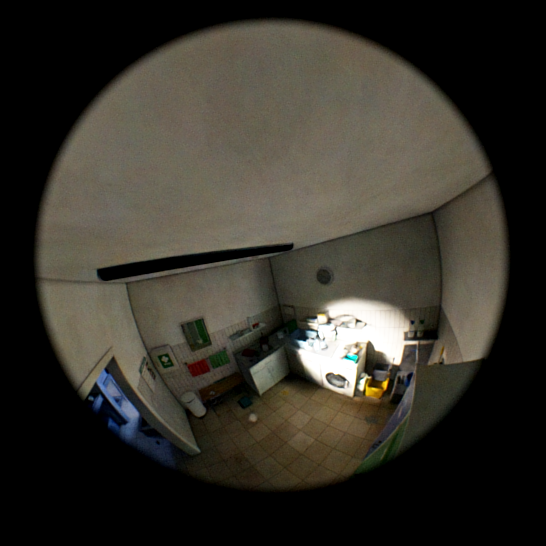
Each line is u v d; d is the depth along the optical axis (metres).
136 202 0.144
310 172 0.212
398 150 0.127
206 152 0.120
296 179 0.231
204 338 1.940
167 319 1.644
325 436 0.664
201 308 2.068
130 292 1.327
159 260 0.582
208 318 2.104
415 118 0.051
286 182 0.237
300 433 0.819
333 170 0.209
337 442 0.503
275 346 2.332
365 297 1.659
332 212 0.502
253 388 1.924
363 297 1.684
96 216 0.103
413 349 0.978
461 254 0.373
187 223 0.304
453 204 0.367
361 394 1.141
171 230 0.309
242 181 0.205
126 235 0.220
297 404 1.421
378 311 1.496
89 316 0.354
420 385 0.196
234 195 0.244
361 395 1.136
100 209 0.099
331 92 0.059
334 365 1.512
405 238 1.161
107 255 0.260
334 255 2.002
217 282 2.360
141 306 1.407
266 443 0.696
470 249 0.254
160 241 0.355
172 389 1.242
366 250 1.603
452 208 0.396
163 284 1.730
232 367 2.108
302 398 1.537
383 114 0.069
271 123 0.101
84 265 0.212
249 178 0.201
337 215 0.564
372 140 0.120
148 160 0.090
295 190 0.277
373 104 0.060
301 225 0.641
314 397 1.493
